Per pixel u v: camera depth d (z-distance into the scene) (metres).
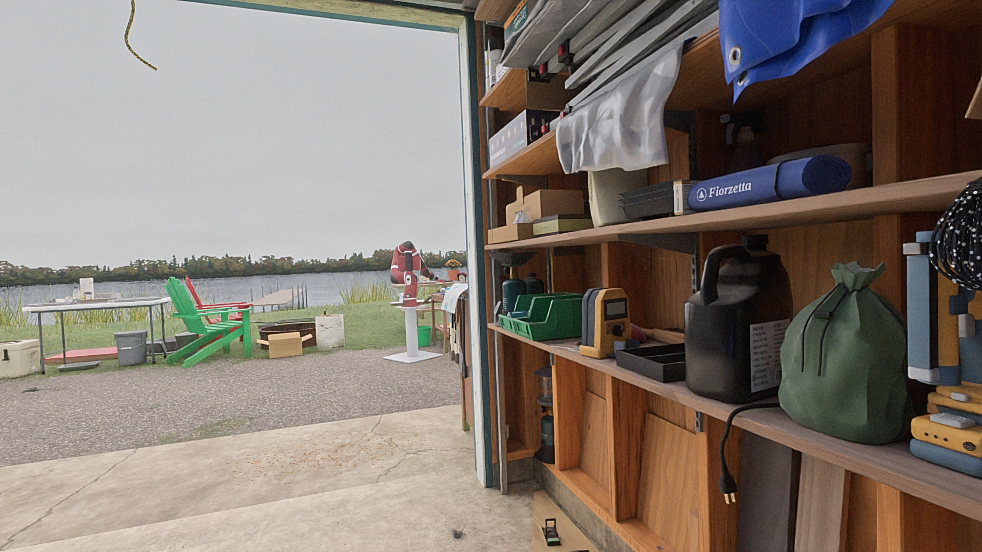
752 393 0.772
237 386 4.097
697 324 0.815
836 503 0.929
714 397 0.798
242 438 2.818
